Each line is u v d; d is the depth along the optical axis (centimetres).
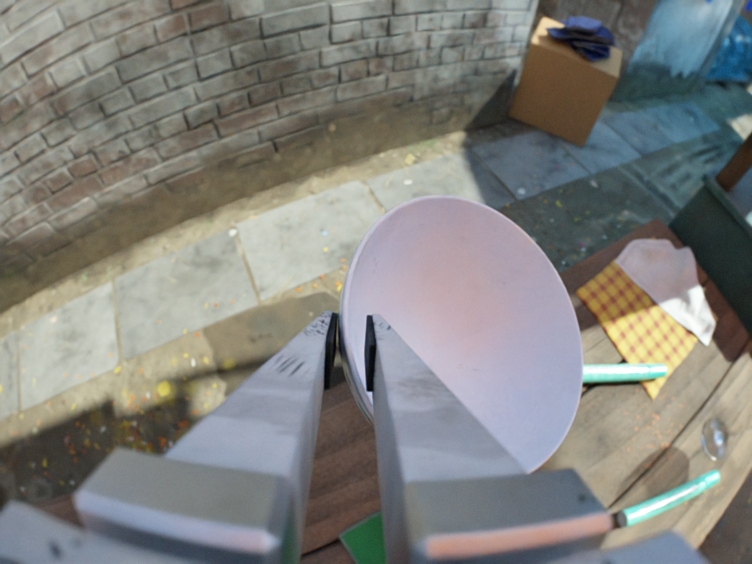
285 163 153.5
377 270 16.4
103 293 130.0
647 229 58.6
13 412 98.9
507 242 17.5
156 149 115.8
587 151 189.9
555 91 173.5
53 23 60.0
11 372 107.2
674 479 36.3
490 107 183.6
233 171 142.7
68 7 59.6
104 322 123.4
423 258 18.1
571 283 51.6
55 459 93.7
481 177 170.6
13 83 64.1
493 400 17.2
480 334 19.1
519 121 199.7
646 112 228.1
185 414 109.0
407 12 117.4
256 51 105.7
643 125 216.1
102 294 129.7
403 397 6.8
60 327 120.4
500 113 190.8
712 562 79.3
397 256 17.0
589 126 178.5
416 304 18.6
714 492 34.5
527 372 17.4
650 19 165.5
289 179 162.3
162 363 117.4
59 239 117.1
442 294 19.1
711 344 46.7
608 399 42.5
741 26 244.5
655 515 34.0
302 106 134.0
